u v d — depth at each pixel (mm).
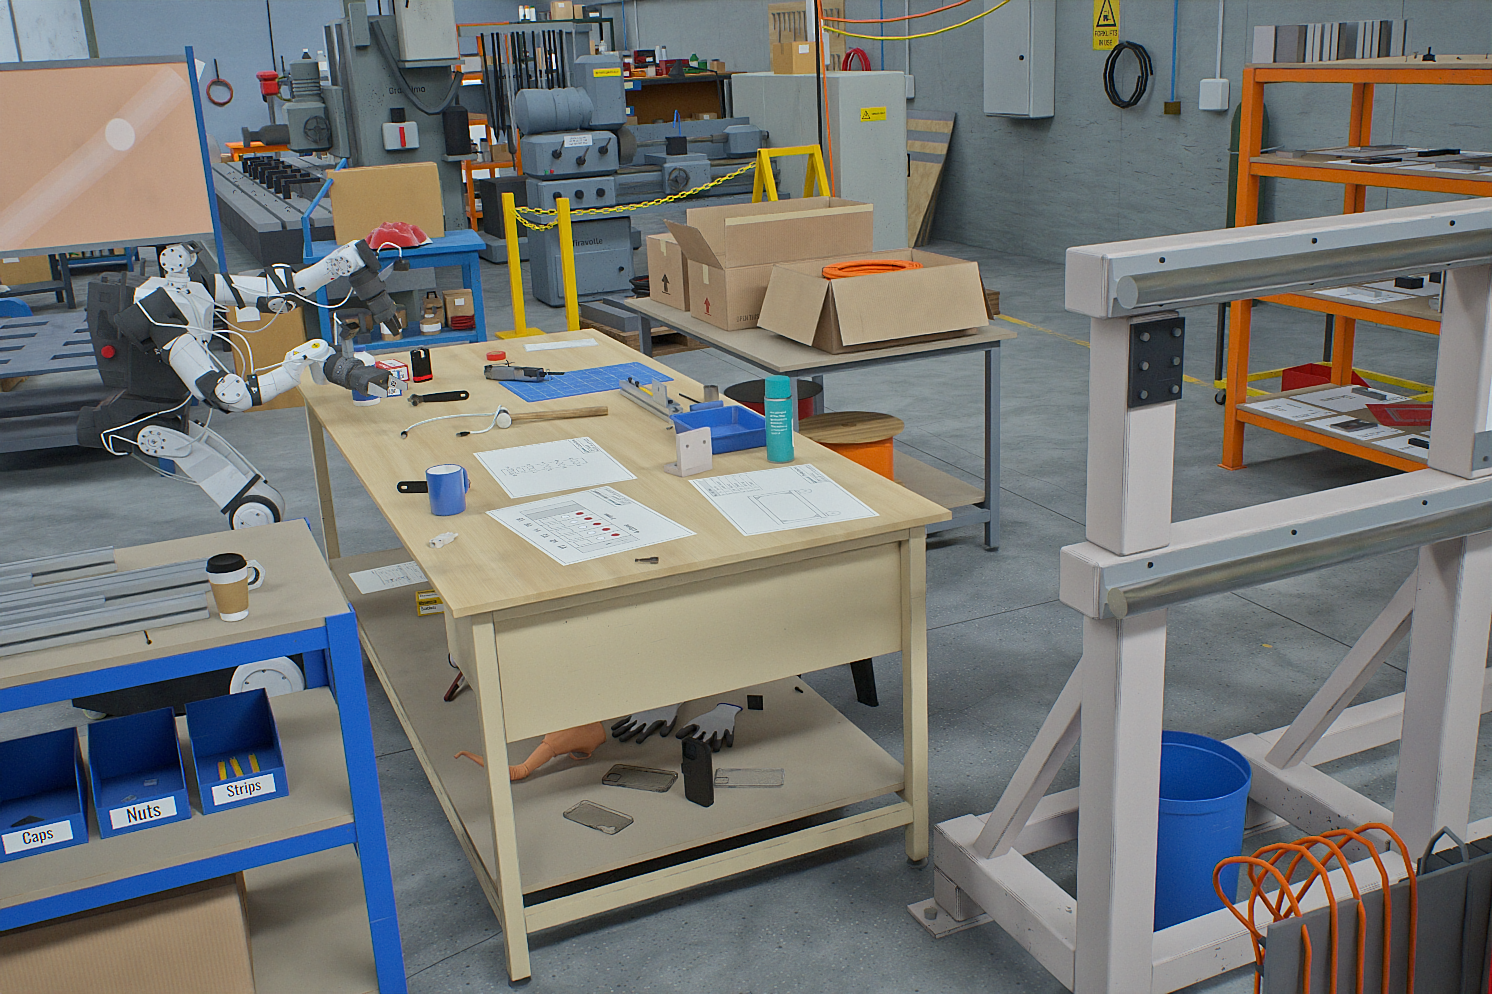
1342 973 1112
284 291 4272
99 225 7901
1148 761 2455
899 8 12858
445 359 4717
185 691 4124
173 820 2586
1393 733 3496
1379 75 5013
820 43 10487
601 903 2954
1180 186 9895
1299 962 1090
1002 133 11721
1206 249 2216
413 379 4406
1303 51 5364
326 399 4249
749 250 5149
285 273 4303
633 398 4040
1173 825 2832
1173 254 2192
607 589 2777
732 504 3123
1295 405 5863
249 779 2624
